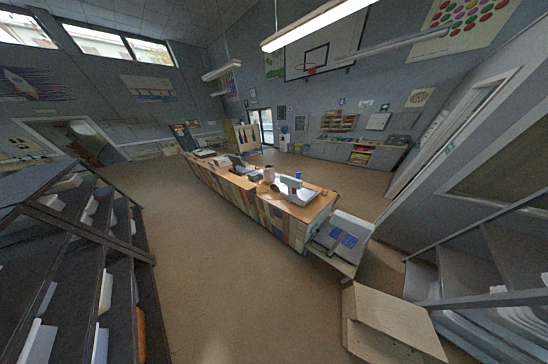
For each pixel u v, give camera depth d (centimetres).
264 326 104.4
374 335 85.1
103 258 99.8
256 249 164.0
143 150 569.2
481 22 183.6
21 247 80.9
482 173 95.9
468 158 80.6
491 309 69.3
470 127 79.9
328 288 123.9
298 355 91.0
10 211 71.6
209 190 302.5
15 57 325.5
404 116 278.7
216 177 216.5
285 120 496.8
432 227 114.7
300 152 500.3
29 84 350.2
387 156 307.1
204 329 104.9
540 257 63.3
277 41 141.7
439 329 91.6
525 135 77.5
